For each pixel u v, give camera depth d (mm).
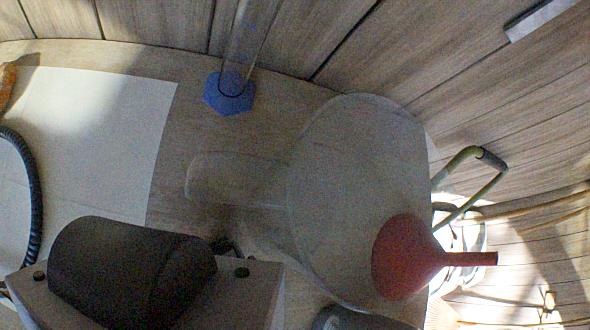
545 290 640
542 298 637
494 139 379
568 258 552
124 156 191
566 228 627
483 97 263
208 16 198
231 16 200
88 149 176
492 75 215
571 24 75
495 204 1210
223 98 235
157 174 201
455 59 212
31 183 129
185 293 58
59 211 149
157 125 211
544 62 151
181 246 59
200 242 71
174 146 214
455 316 1108
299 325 213
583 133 230
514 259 955
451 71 233
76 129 174
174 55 236
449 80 251
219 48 246
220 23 208
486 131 355
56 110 165
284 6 187
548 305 562
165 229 192
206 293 67
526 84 202
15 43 134
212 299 64
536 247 817
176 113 222
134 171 193
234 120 245
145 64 220
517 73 192
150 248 54
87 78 187
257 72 271
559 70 144
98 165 178
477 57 197
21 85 141
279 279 82
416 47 212
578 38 81
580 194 342
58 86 169
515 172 559
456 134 390
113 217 174
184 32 217
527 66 173
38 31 147
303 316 217
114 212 176
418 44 207
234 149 237
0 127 113
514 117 285
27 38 147
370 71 266
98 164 178
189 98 231
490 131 352
